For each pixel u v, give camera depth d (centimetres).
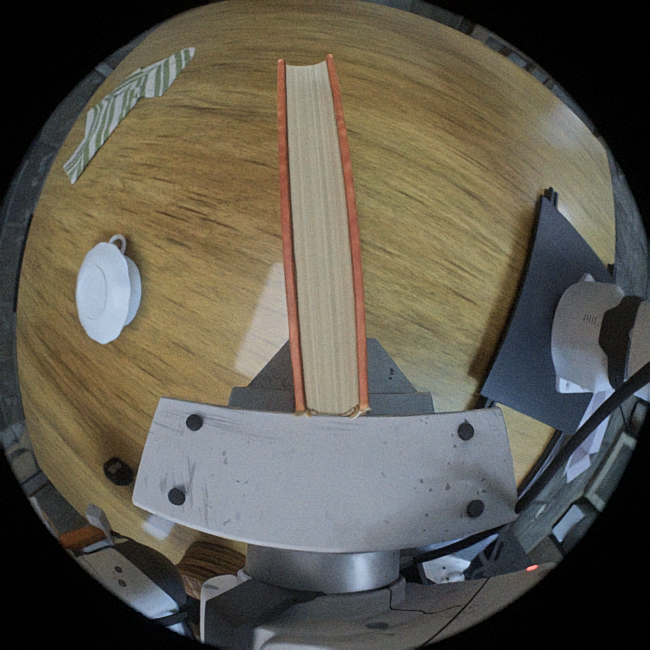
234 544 36.0
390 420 8.0
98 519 17.3
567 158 23.6
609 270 24.6
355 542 5.4
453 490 6.1
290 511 6.1
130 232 30.3
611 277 23.1
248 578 5.3
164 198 29.4
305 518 6.0
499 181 26.2
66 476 40.4
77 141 28.7
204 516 5.8
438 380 29.9
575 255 23.8
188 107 27.4
